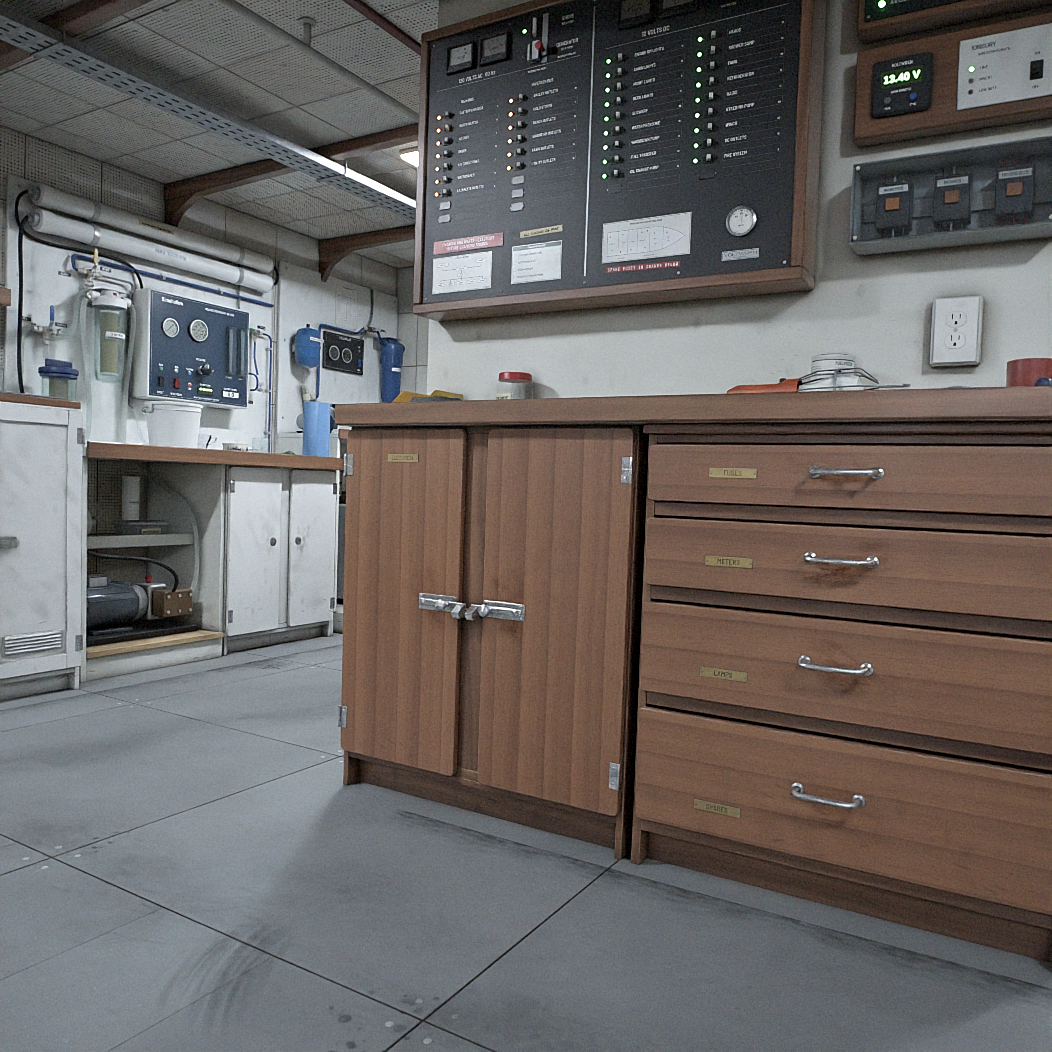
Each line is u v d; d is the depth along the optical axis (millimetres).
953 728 1351
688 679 1575
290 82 2681
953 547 1345
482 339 2147
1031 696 1294
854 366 1699
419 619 1888
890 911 1459
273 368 4229
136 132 3105
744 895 1542
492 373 2134
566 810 1733
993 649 1319
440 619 1859
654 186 1801
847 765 1435
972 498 1329
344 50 2470
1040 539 1284
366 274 4755
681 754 1585
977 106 1533
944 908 1415
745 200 1704
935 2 1554
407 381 4953
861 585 1416
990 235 1525
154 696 2790
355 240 4302
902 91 1588
